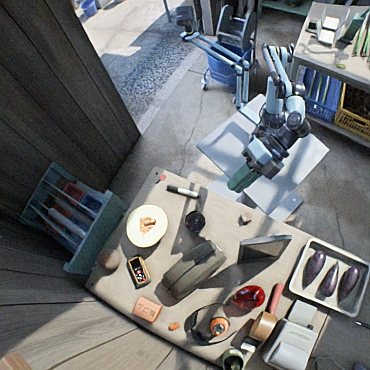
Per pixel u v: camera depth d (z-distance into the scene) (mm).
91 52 1245
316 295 761
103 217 953
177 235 948
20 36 835
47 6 876
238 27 1804
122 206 1057
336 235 1541
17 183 1165
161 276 897
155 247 943
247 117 1053
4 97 900
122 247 964
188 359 712
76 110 1364
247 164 572
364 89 1138
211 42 878
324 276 781
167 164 1980
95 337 557
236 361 665
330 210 1619
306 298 769
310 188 1711
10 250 760
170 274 780
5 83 874
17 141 1066
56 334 458
